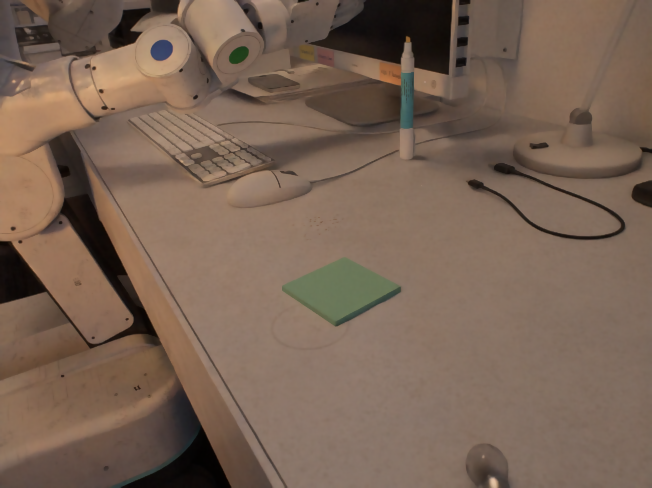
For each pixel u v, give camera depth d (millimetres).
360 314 463
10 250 2317
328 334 441
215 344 437
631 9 671
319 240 587
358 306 464
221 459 472
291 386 390
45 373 998
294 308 476
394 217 627
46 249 941
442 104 1063
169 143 901
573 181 691
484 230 586
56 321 1141
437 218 619
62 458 885
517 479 313
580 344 414
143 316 1153
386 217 628
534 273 505
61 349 1146
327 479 320
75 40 1135
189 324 469
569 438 337
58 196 866
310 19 783
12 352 1101
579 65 842
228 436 406
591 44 816
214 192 725
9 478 856
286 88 1153
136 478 969
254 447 344
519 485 310
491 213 622
